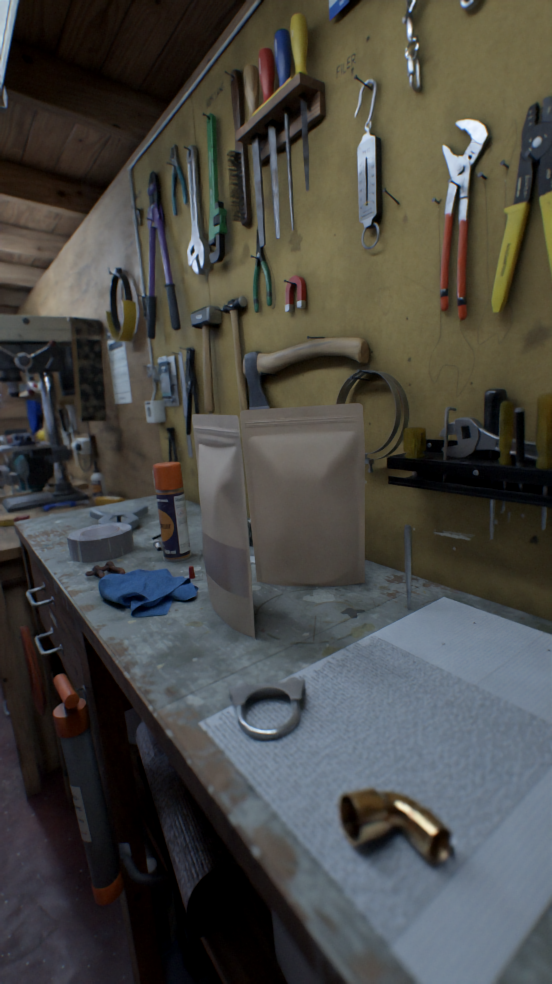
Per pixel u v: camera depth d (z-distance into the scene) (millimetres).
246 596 624
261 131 883
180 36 1167
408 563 661
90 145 1634
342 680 523
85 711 815
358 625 644
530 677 506
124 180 1506
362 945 274
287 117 820
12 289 3445
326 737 439
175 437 1525
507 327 605
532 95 538
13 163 1741
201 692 520
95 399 1937
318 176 826
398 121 681
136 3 1074
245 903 722
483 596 701
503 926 278
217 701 503
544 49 521
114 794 849
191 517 1302
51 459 2097
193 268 1182
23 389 2814
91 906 1225
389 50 674
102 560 987
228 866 660
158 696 519
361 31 706
